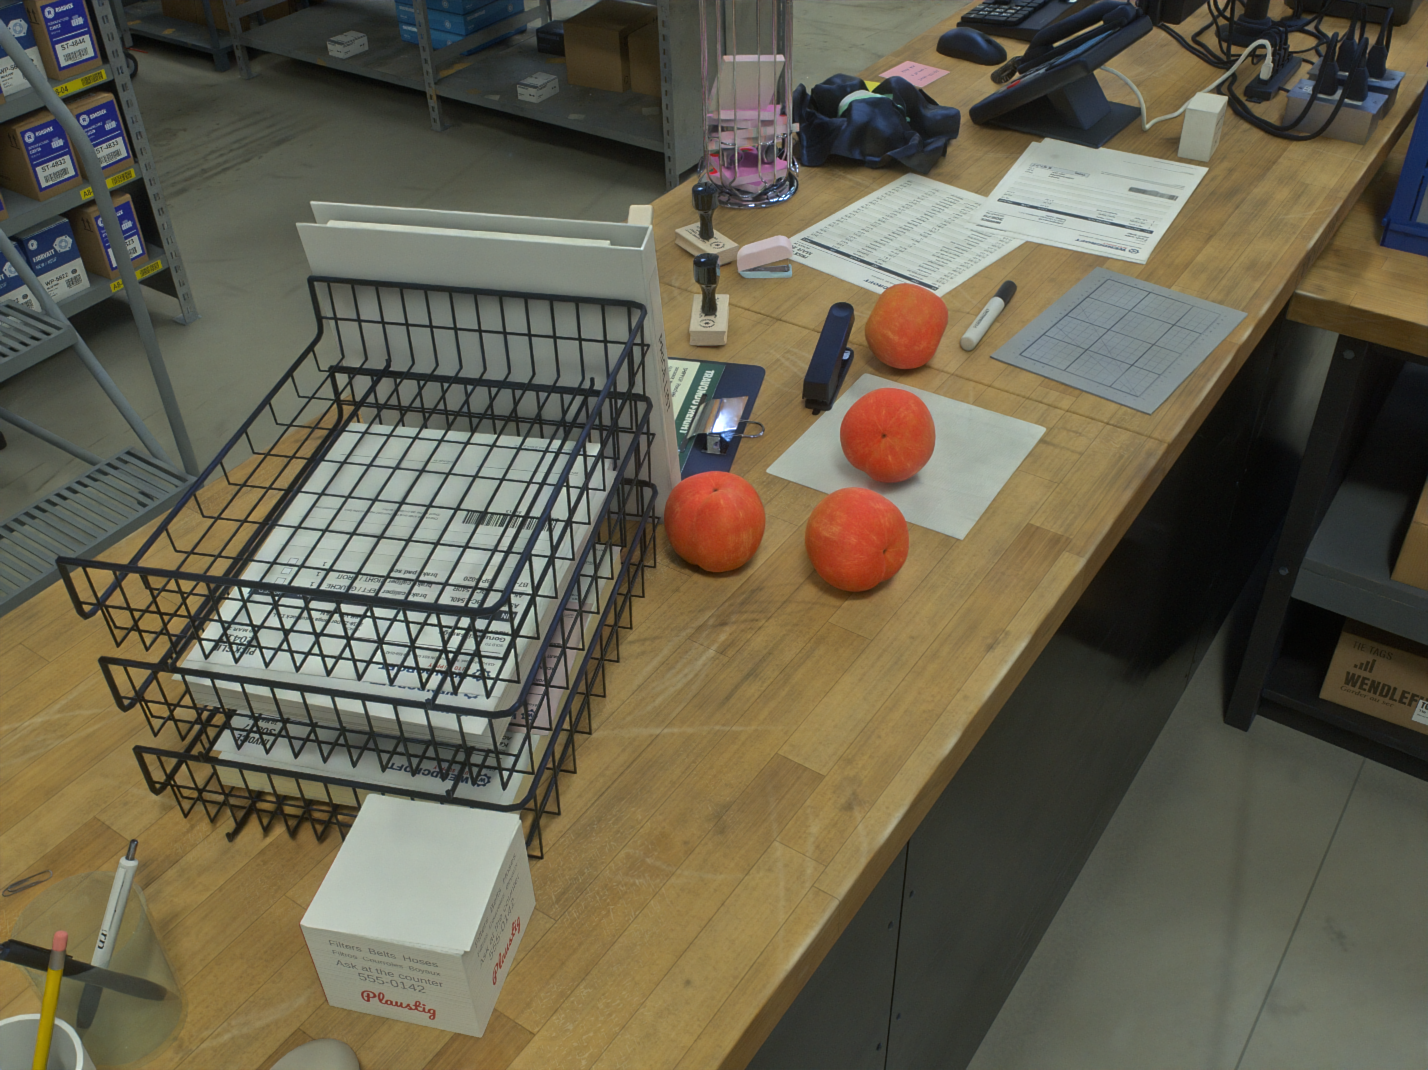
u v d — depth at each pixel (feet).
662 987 2.768
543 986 2.776
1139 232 5.268
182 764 3.138
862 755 3.241
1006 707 4.281
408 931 2.557
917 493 4.025
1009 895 5.397
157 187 10.556
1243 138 5.972
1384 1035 6.029
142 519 7.944
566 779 3.205
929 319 4.371
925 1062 5.148
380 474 3.461
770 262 5.033
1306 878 6.700
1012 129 6.095
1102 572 4.789
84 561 2.601
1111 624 5.246
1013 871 5.296
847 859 3.006
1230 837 6.909
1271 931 6.469
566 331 3.458
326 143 14.073
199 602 3.726
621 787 3.182
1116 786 6.774
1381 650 6.923
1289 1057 5.963
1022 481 4.063
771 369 4.578
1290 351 6.729
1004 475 4.083
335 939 2.581
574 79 13.794
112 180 10.224
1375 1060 5.937
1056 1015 6.159
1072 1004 6.200
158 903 2.954
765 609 3.650
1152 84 6.482
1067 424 4.288
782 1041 3.500
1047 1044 6.049
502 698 2.864
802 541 3.869
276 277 11.820
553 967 2.811
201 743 3.217
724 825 3.088
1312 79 6.178
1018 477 4.079
